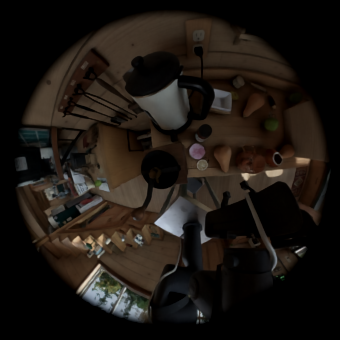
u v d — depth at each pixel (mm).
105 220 1247
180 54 114
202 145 278
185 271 139
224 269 51
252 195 94
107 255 803
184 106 165
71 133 369
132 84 85
